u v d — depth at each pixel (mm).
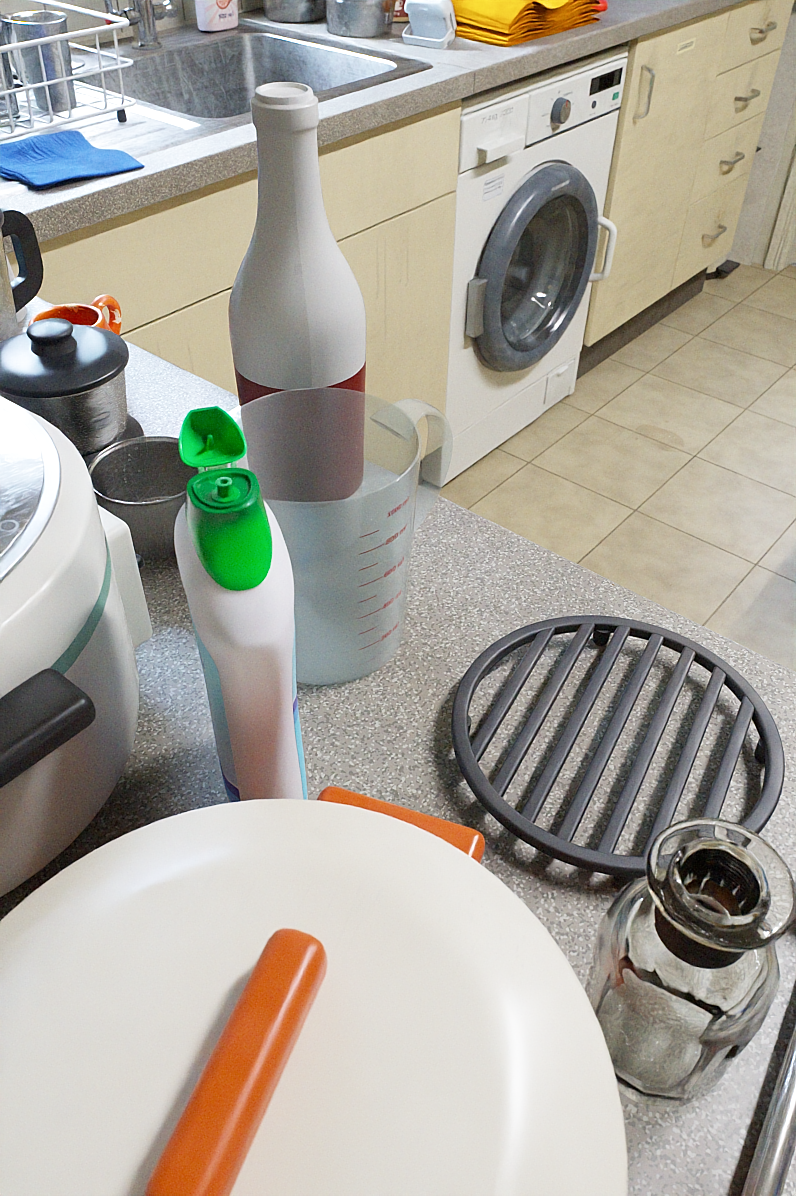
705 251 2804
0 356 659
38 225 1121
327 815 357
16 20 1276
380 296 1715
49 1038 285
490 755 524
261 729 413
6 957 311
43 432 442
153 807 495
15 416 450
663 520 2180
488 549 657
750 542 2124
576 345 2452
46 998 294
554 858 476
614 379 2658
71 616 401
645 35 2012
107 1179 257
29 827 421
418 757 522
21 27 1247
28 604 372
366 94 1487
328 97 1462
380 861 335
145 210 1252
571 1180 265
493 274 1928
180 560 376
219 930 311
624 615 609
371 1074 277
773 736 513
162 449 668
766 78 2590
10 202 1127
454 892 330
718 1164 375
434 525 676
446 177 1709
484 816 494
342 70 1702
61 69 1291
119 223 1230
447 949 308
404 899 321
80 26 1677
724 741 533
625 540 2123
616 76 2015
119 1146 262
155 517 616
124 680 471
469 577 635
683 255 2691
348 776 512
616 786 509
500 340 2047
